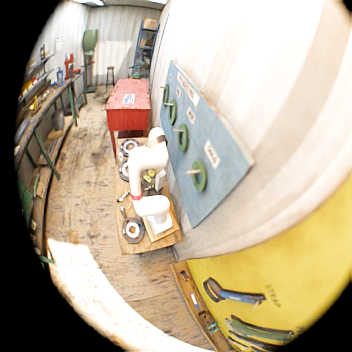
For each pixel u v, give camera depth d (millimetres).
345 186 60
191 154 451
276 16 145
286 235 140
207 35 409
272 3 142
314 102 129
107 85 2738
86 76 1877
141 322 300
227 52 304
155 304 535
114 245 790
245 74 276
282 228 180
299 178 170
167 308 544
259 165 240
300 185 167
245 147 260
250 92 243
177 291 730
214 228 424
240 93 296
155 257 928
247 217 286
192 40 473
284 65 154
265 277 154
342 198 62
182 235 693
